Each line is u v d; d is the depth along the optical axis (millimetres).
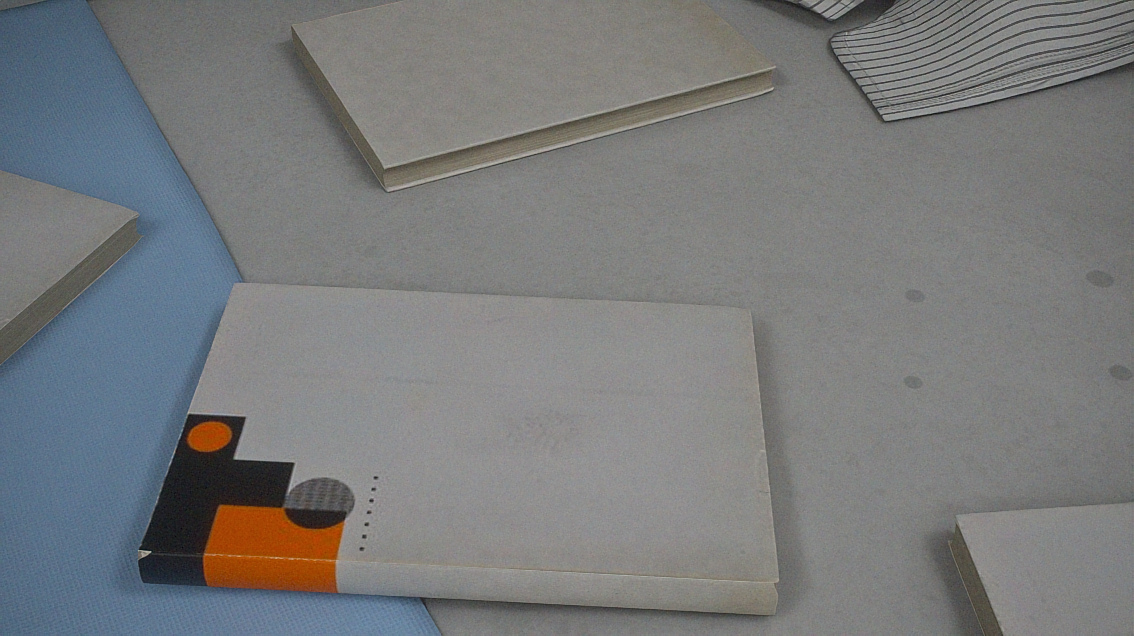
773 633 466
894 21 765
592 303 569
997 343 576
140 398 546
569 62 715
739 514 482
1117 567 469
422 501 482
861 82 724
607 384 532
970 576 475
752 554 468
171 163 667
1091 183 662
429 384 529
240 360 536
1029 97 720
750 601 461
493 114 678
